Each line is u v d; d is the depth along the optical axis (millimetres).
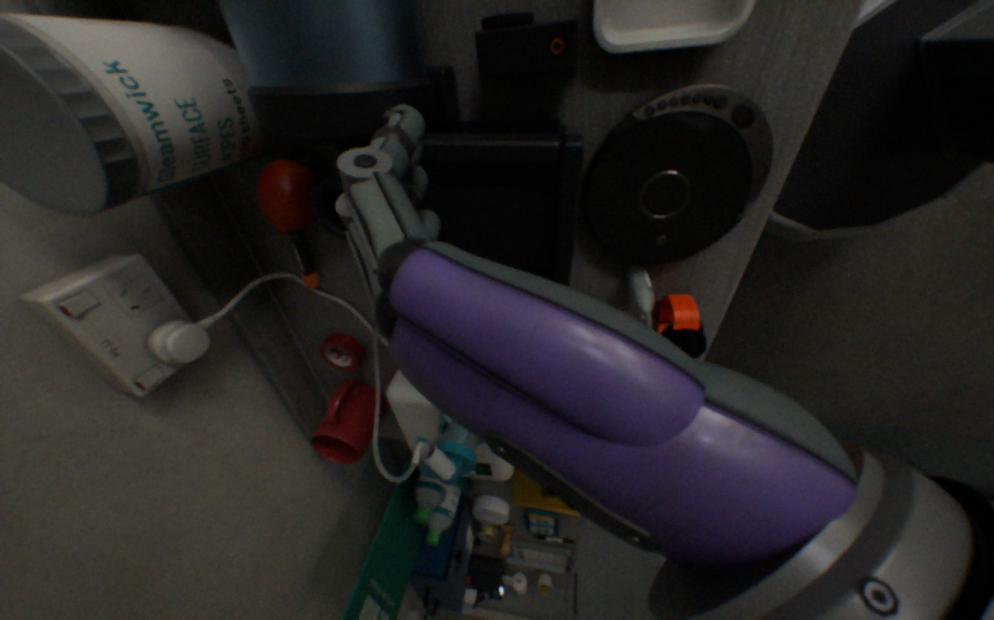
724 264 342
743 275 1280
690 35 233
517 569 1330
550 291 64
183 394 391
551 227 224
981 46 581
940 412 1493
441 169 214
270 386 512
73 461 304
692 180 278
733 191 278
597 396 57
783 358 1468
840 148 796
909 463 60
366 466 806
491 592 1234
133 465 349
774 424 55
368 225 82
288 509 568
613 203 300
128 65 212
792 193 868
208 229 387
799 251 1194
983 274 1135
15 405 269
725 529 54
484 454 455
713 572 61
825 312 1311
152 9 296
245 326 442
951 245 1101
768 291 1301
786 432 54
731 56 249
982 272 1132
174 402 382
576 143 180
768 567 52
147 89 218
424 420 431
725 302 367
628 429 57
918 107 731
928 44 662
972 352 1304
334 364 521
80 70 191
